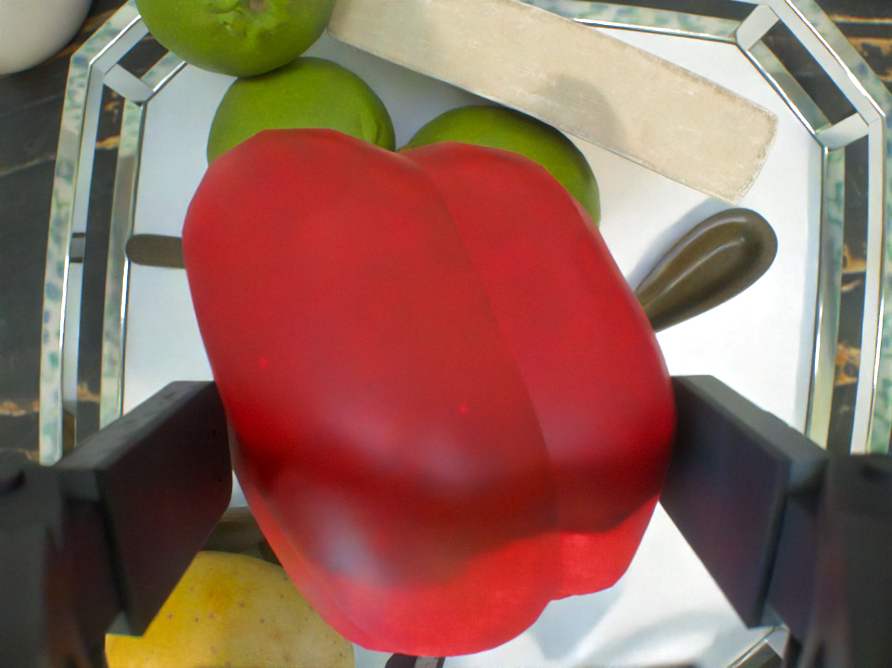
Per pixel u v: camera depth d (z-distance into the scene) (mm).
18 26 203
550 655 237
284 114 174
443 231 84
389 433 71
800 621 57
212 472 92
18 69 229
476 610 73
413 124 233
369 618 79
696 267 224
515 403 75
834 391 238
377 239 78
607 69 157
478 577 72
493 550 72
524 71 166
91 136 204
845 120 203
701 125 151
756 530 65
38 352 254
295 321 74
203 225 85
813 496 60
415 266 79
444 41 173
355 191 82
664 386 82
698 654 234
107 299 240
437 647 78
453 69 174
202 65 166
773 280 228
